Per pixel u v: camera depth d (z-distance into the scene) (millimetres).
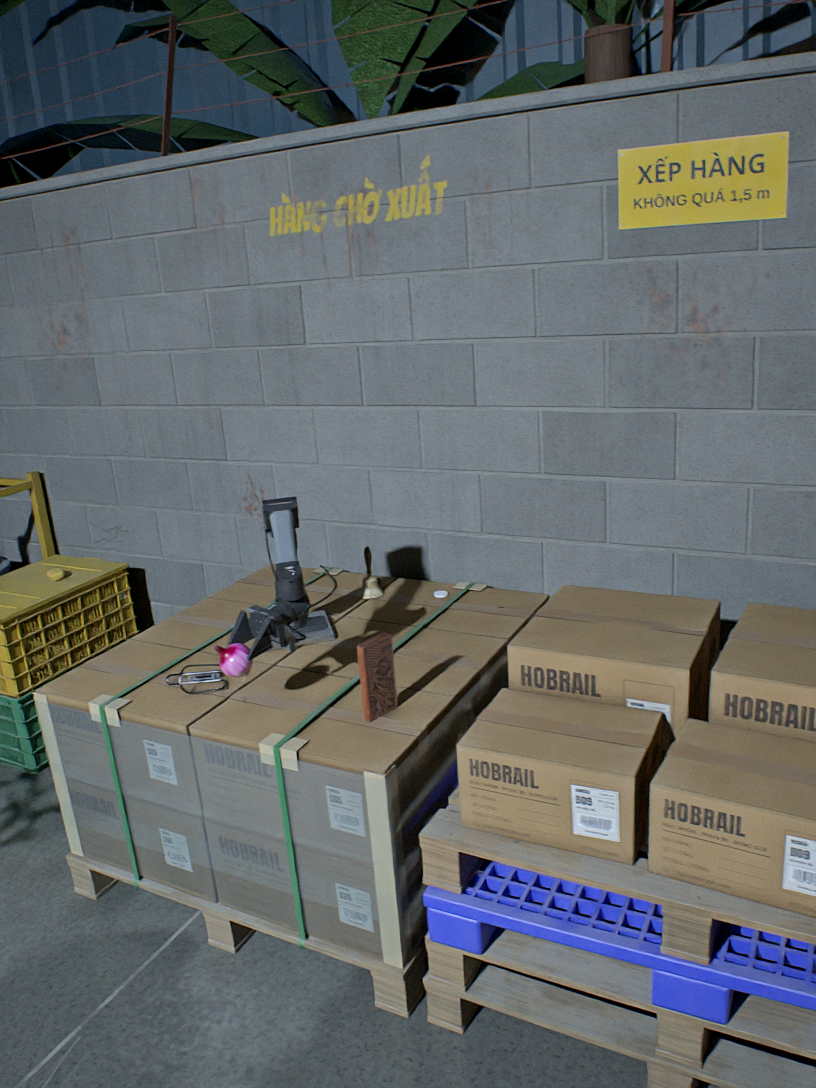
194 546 3375
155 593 3559
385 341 2724
